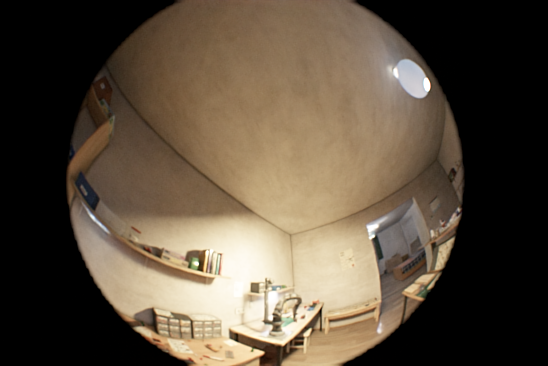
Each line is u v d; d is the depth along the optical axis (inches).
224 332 19.88
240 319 30.28
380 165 49.28
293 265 92.47
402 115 26.10
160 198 33.32
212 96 31.24
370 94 25.89
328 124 37.78
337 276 64.68
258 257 64.34
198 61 21.52
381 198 74.04
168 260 21.51
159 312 8.94
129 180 23.49
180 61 19.65
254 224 75.73
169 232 31.45
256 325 28.45
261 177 57.44
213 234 47.69
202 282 31.30
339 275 64.27
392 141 37.45
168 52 15.06
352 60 18.84
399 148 39.14
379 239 168.01
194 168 52.90
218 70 25.13
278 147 45.86
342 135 40.26
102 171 12.98
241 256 54.59
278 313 26.86
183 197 42.52
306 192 65.39
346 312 33.23
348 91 27.66
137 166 27.48
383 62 13.51
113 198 16.15
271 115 36.91
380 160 46.86
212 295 30.60
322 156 48.10
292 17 11.16
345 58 19.16
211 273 30.67
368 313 24.25
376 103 27.57
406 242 110.59
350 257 68.41
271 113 36.40
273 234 89.67
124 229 15.33
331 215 87.28
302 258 92.50
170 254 23.47
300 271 85.17
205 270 29.80
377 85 22.16
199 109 33.94
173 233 32.64
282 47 20.34
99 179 11.50
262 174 56.07
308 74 26.14
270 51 21.53
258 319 36.27
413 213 95.48
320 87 28.70
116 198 17.29
